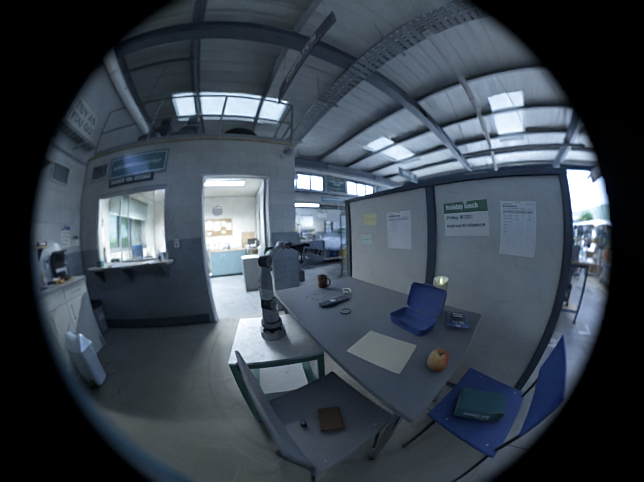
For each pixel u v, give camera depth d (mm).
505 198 488
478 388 364
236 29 625
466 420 244
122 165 1002
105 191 918
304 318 826
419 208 984
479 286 657
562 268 202
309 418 443
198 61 1023
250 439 498
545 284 296
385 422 385
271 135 4065
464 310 679
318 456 265
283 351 718
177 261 1648
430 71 1422
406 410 257
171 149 1422
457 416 286
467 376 467
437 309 643
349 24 826
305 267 5560
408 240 1089
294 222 2438
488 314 590
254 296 2976
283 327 874
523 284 419
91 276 828
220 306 2437
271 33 853
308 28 922
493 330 544
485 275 627
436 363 352
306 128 2874
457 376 680
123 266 1062
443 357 351
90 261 824
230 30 568
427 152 4697
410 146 4587
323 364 726
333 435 358
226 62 1290
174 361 1002
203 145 1655
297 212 5888
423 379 347
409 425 549
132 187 1193
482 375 422
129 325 1193
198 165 1671
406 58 1305
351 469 326
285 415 453
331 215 6618
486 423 171
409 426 541
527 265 404
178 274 1659
